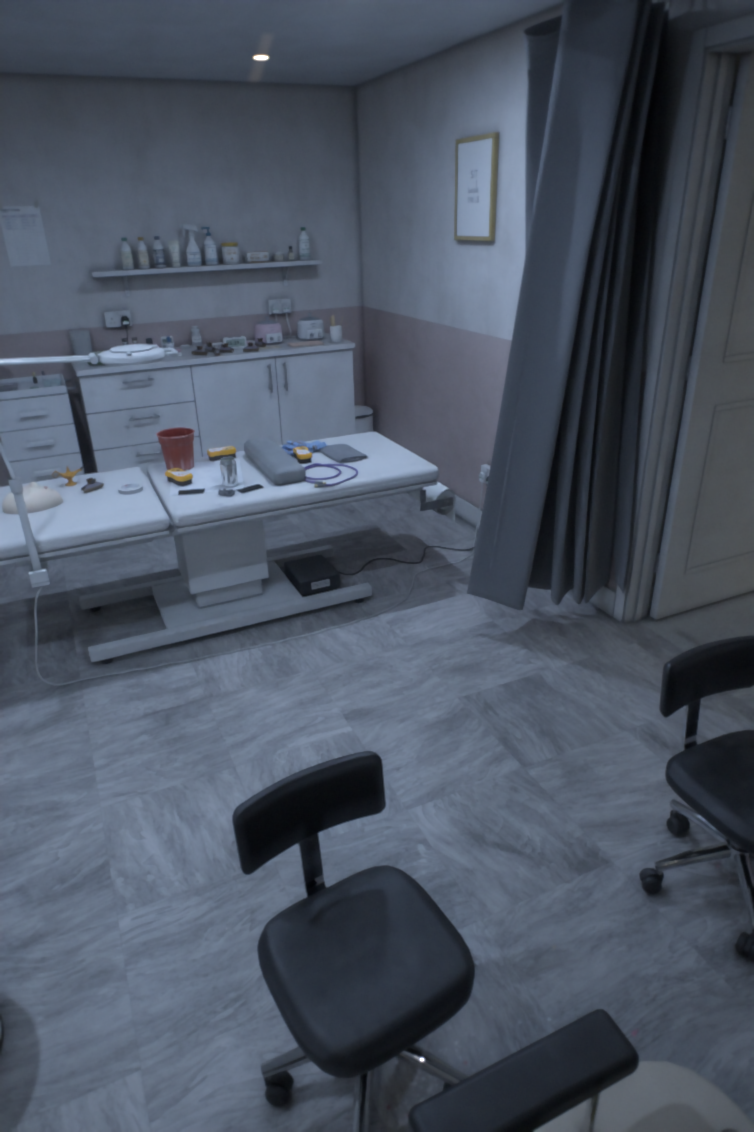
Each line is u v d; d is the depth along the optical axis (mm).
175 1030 1605
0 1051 1570
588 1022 1012
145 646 2975
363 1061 1187
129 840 2099
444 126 3589
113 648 2920
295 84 4217
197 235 4315
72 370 4321
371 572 3618
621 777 2276
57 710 2667
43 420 3941
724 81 2272
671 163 2426
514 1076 952
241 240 4427
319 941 1360
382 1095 1475
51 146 3857
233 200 4322
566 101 2209
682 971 1696
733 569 3198
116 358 2331
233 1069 1528
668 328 2578
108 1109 1466
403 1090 1483
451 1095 934
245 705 2663
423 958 1324
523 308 2511
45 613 3330
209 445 4333
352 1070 1185
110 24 2815
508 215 3272
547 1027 1589
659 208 2508
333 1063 1186
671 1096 1080
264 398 4359
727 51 2221
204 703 2681
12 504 2749
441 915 1422
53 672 2893
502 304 3450
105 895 1931
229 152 4214
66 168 3922
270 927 1397
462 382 3922
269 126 4247
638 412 2790
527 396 2626
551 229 2374
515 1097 930
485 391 3734
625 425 2806
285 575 3546
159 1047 1573
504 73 3101
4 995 1688
